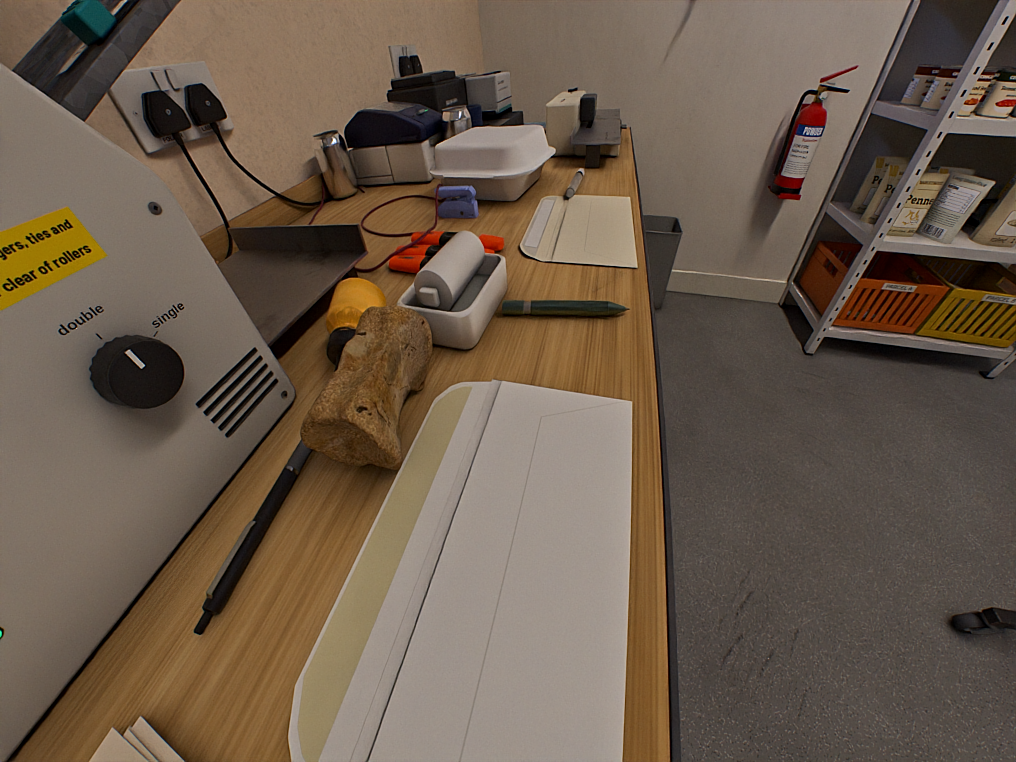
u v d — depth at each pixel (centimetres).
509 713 12.0
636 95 133.9
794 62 111.1
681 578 87.1
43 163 11.1
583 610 14.3
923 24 93.6
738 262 163.8
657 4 113.5
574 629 13.8
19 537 11.3
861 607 75.7
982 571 76.1
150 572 16.0
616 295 31.9
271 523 18.7
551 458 20.0
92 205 12.6
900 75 102.9
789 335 150.2
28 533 11.5
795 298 152.2
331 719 12.2
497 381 25.2
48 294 11.7
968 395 115.2
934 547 82.0
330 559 17.1
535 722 11.7
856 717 62.3
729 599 81.9
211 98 42.8
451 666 13.2
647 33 119.8
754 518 95.4
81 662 13.2
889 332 125.4
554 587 15.1
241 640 14.5
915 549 82.5
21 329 11.0
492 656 13.4
